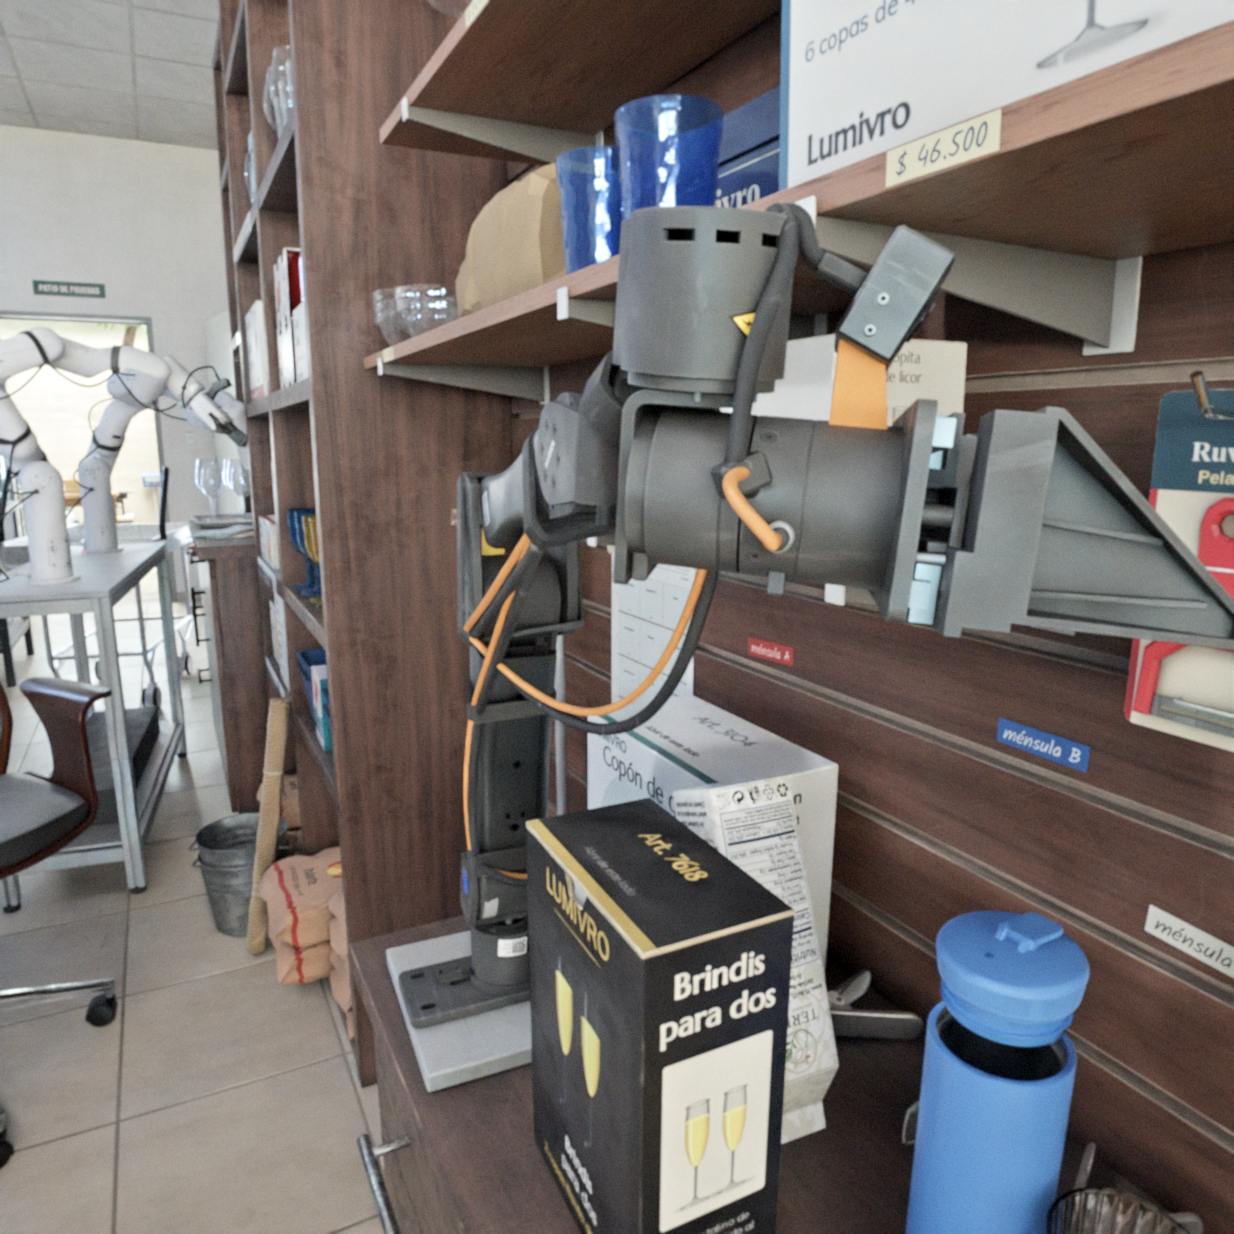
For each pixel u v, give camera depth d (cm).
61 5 394.1
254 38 169.0
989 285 48.5
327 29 124.5
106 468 278.6
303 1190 135.4
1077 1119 61.8
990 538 25.7
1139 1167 57.7
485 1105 65.7
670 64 90.3
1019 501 25.4
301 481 188.7
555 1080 56.6
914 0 37.8
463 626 59.5
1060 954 42.2
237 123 219.6
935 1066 43.8
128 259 589.3
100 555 275.4
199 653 486.7
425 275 137.6
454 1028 72.0
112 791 232.8
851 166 39.6
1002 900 66.3
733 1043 46.3
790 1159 60.6
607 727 48.7
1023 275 49.7
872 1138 62.4
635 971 43.4
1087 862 59.6
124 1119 149.4
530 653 67.9
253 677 250.1
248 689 250.0
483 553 143.2
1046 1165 41.9
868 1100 66.1
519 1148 61.6
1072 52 31.8
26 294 565.2
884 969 78.7
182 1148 143.2
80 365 217.3
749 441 31.1
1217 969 52.1
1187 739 52.7
